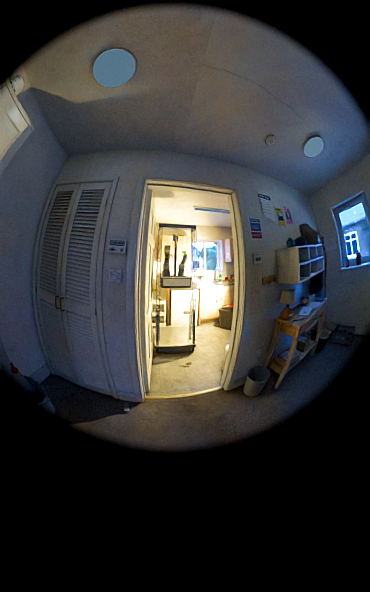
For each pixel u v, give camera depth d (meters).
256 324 0.685
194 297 2.172
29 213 0.554
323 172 0.753
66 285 0.613
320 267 0.709
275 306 0.743
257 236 0.908
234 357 0.582
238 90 0.419
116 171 0.913
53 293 0.572
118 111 0.615
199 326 2.016
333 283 0.675
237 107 0.550
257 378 0.416
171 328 1.702
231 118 0.654
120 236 0.771
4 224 0.304
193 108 0.626
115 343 0.547
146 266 0.869
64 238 0.702
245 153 0.970
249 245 0.855
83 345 0.494
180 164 1.010
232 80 0.361
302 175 0.985
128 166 0.940
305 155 0.700
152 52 0.221
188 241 2.793
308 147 0.558
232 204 1.019
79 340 0.496
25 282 0.455
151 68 0.331
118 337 0.568
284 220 1.018
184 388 0.542
